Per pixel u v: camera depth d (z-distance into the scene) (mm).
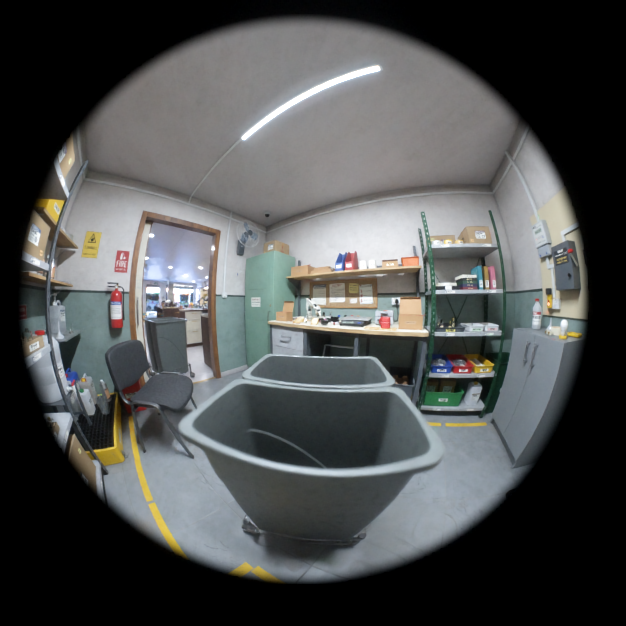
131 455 343
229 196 1737
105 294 817
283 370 698
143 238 1217
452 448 522
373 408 365
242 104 546
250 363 2250
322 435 390
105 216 696
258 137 901
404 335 1022
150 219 1200
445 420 839
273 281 1982
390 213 1598
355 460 360
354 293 1871
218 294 2036
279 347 1742
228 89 389
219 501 341
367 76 307
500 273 866
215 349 1951
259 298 2124
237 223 2249
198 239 3010
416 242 1450
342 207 1940
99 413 396
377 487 137
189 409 1136
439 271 1315
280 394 414
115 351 557
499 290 689
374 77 301
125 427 537
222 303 2089
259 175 1420
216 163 1107
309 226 2256
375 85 363
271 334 1813
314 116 714
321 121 760
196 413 246
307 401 402
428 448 145
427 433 174
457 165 793
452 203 1140
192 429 196
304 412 402
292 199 1946
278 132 870
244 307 2415
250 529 190
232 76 294
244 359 2366
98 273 736
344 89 448
